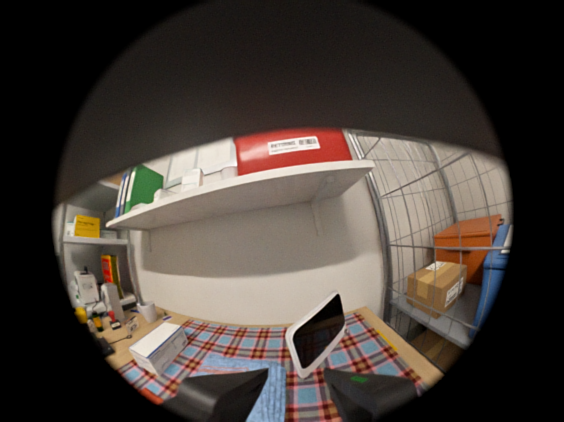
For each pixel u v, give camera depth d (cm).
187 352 20.1
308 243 47.7
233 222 51.0
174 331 22.6
